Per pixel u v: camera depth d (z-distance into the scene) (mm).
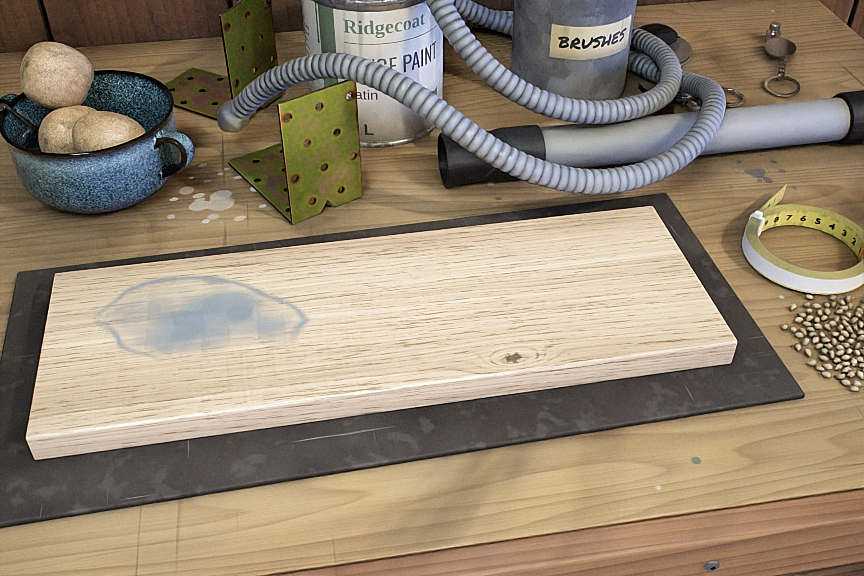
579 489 503
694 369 566
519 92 677
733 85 839
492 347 553
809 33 918
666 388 554
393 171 735
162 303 582
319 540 479
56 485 500
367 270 606
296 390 526
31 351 577
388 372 537
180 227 680
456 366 541
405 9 693
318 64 642
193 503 496
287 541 479
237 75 761
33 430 504
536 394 550
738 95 821
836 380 564
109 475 505
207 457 515
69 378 534
